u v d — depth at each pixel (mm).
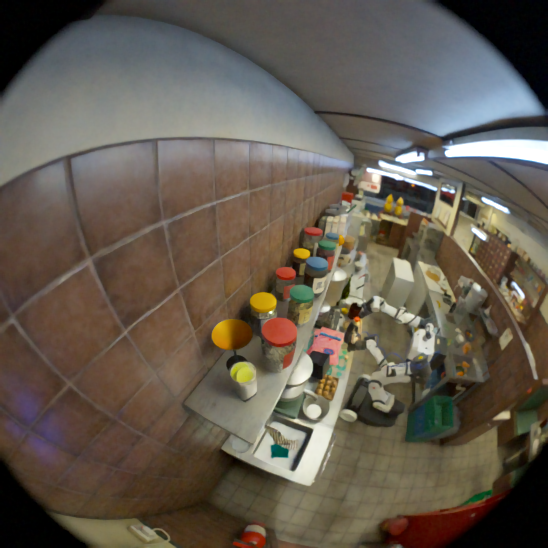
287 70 386
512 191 663
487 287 1446
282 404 1096
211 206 438
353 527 629
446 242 2875
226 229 520
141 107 191
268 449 1067
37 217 119
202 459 738
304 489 1121
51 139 94
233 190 494
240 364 499
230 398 539
